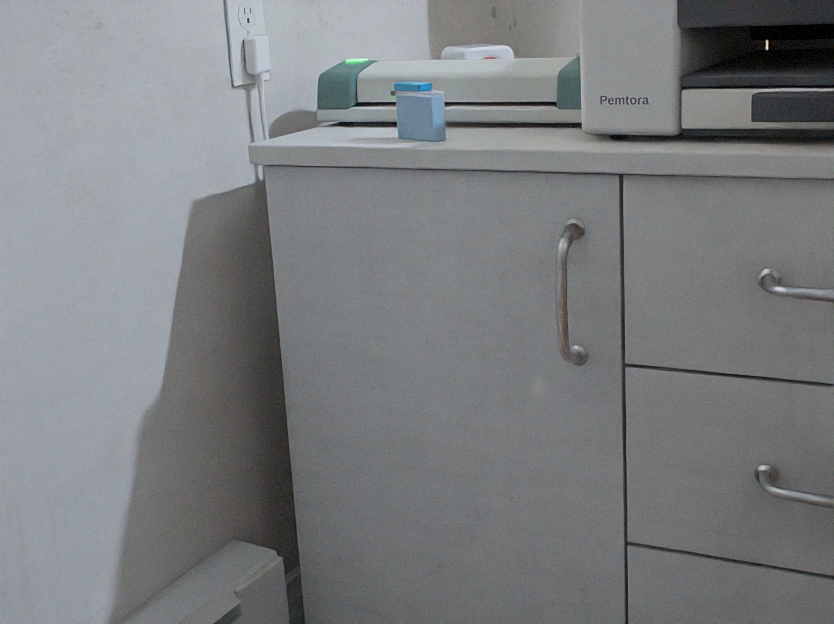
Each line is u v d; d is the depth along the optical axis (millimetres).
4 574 1162
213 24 1376
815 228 1092
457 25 1905
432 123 1269
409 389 1337
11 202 1135
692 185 1134
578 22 2351
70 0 1182
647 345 1195
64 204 1195
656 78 1162
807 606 1187
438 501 1357
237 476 1481
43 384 1188
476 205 1242
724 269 1140
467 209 1248
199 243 1383
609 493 1256
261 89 1436
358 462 1395
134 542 1323
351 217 1315
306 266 1359
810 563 1175
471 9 1943
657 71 1160
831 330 1109
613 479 1250
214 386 1428
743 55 1340
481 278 1261
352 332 1353
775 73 1126
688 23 1137
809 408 1136
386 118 1416
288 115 1519
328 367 1380
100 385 1258
